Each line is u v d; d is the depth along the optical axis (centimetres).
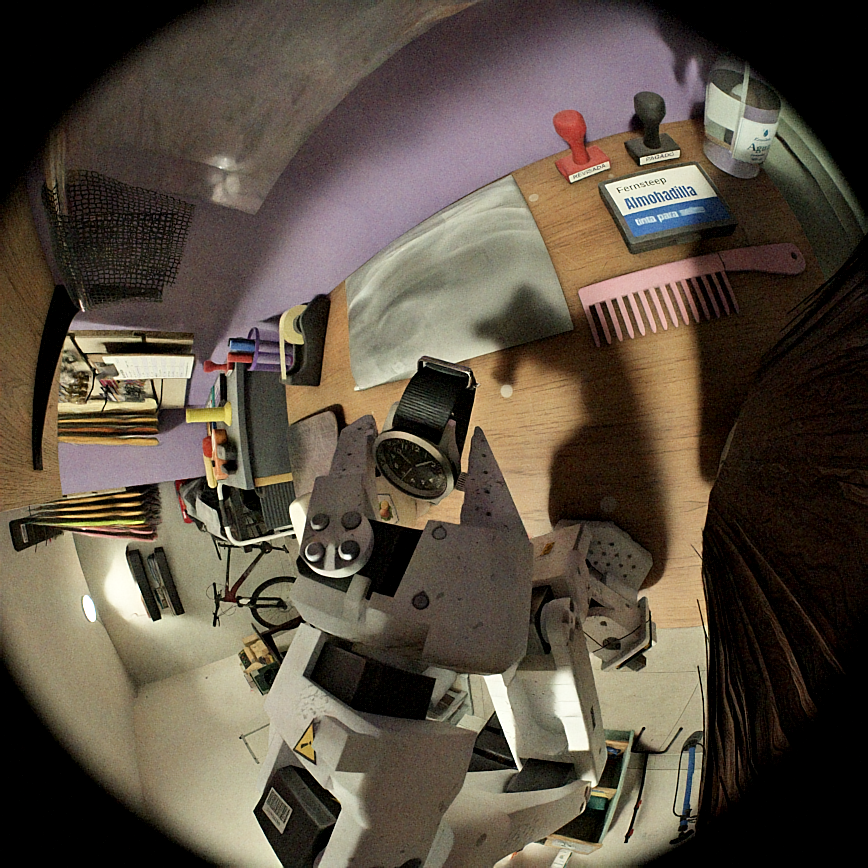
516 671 9.2
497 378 24.1
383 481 26.4
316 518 7.2
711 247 10.6
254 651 161.6
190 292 28.9
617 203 13.6
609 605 13.1
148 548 153.6
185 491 103.4
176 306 30.3
